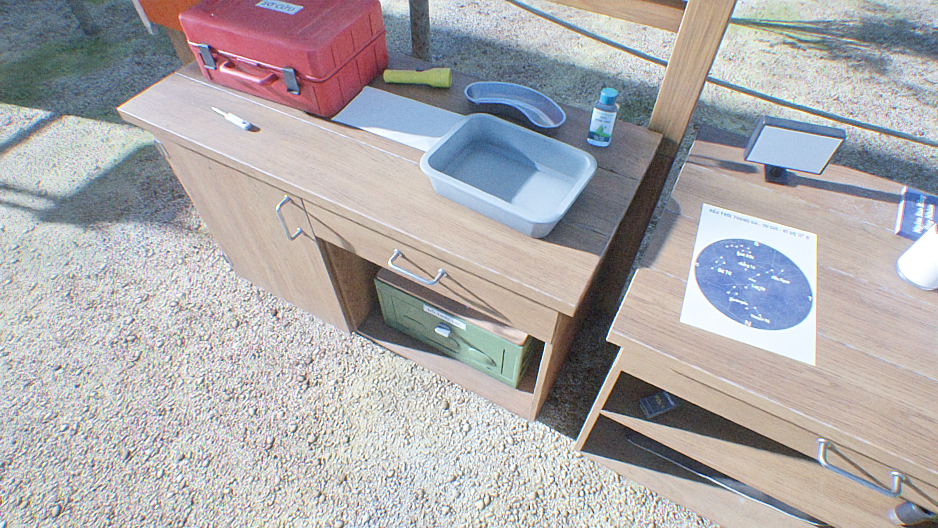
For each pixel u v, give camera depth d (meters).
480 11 3.179
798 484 1.088
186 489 1.445
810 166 1.043
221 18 1.188
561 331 1.165
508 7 3.210
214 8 1.220
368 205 1.052
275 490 1.444
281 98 1.248
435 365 1.594
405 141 1.173
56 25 3.130
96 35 3.043
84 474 1.469
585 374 1.662
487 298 1.086
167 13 1.721
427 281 1.082
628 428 1.396
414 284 1.460
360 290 1.595
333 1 1.227
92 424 1.562
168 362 1.694
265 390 1.632
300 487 1.450
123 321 1.793
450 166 1.109
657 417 1.183
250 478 1.465
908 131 2.439
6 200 2.173
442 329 1.473
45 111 2.570
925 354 0.835
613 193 1.071
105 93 2.662
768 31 3.028
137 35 3.035
